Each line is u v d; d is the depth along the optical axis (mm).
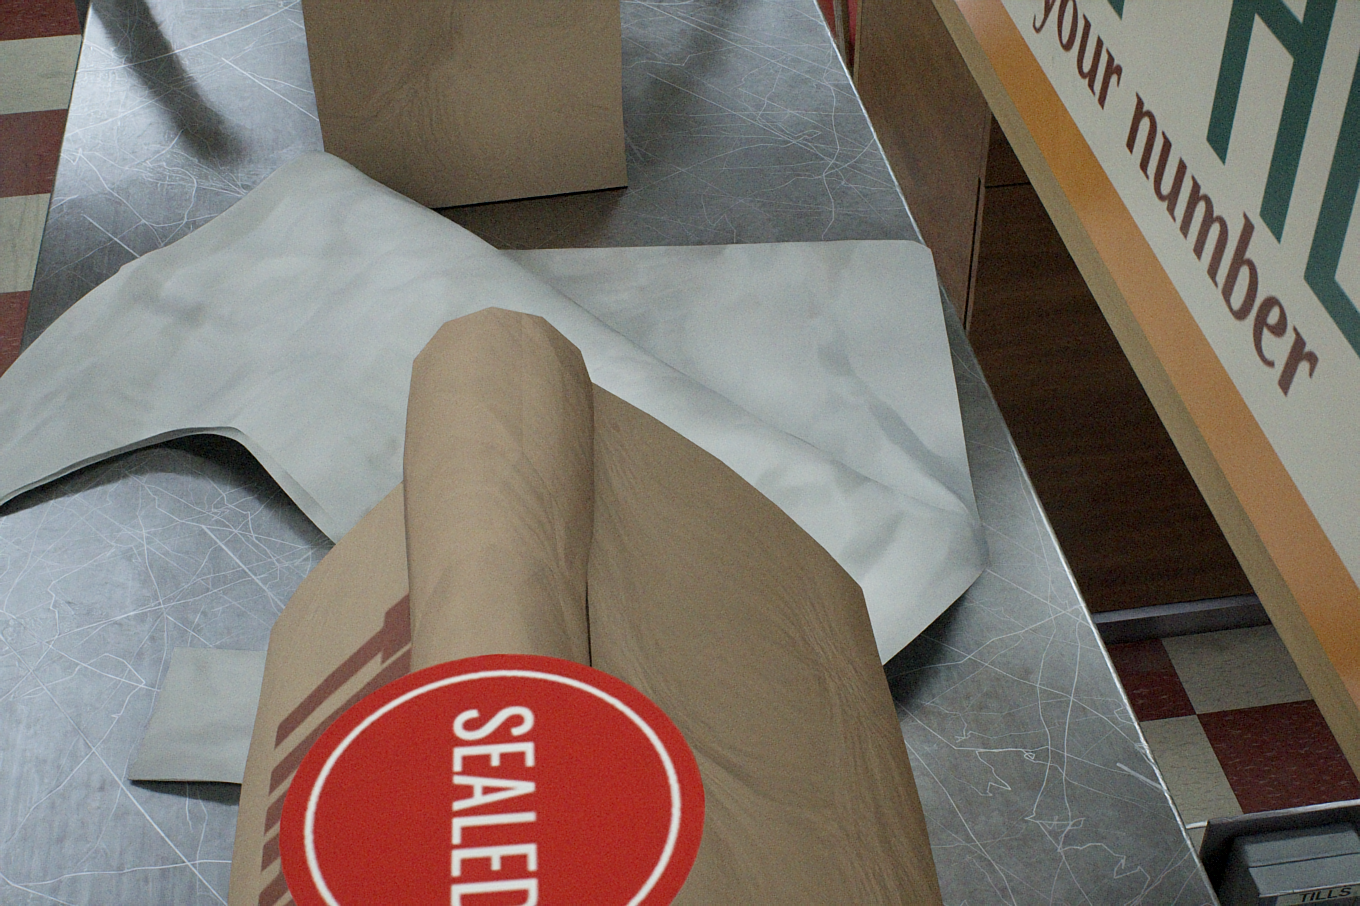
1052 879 458
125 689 512
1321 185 338
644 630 259
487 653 229
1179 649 2442
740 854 241
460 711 220
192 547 555
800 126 732
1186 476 2267
